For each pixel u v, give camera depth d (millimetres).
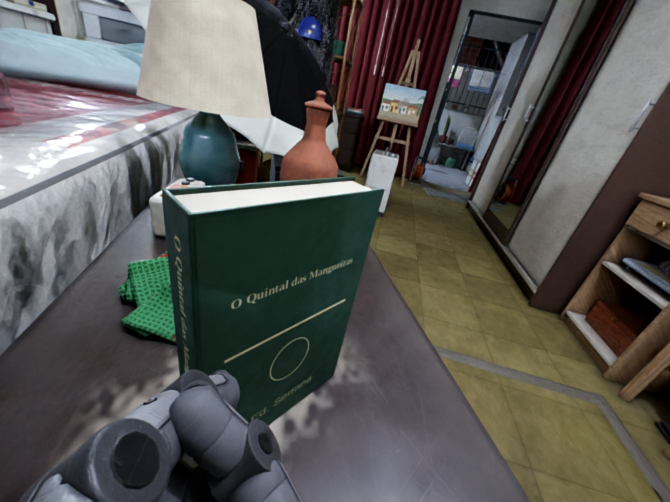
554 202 1776
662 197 1286
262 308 173
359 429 263
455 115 6028
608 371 1255
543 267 1712
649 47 1363
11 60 981
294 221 159
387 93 3487
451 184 4579
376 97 3885
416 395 307
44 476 61
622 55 1530
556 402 1098
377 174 2422
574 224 1547
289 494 83
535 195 2017
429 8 3360
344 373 314
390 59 3678
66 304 324
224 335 160
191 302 137
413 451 255
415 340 381
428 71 3633
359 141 4166
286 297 185
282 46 1389
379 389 304
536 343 1395
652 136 1241
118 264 402
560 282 1595
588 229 1451
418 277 1743
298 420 259
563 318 1620
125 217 546
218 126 582
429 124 4042
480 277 1901
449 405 304
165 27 451
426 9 3358
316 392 287
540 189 1974
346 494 218
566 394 1142
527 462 873
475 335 1359
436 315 1439
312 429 255
